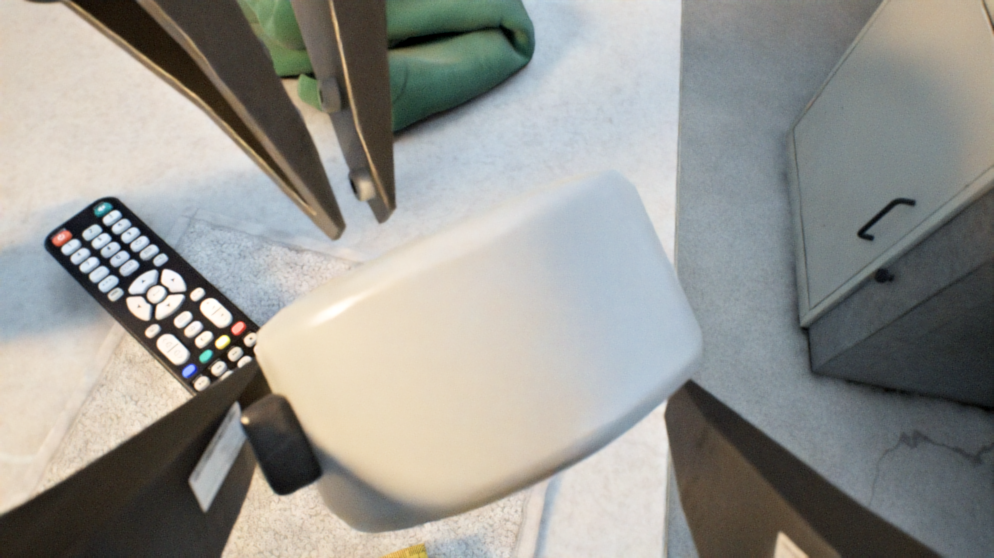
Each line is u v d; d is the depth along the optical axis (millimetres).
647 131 456
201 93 114
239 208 393
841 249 1290
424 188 413
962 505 1233
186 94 116
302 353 80
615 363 79
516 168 428
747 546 83
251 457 97
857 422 1300
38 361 334
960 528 1210
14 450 311
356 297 76
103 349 337
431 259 75
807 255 1431
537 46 489
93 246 344
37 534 61
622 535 319
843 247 1283
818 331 1340
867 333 1163
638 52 496
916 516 1215
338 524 306
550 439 75
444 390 75
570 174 430
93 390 325
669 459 342
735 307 1408
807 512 73
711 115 1693
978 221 934
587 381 77
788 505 74
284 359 83
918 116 1112
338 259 376
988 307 1011
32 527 62
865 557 66
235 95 94
